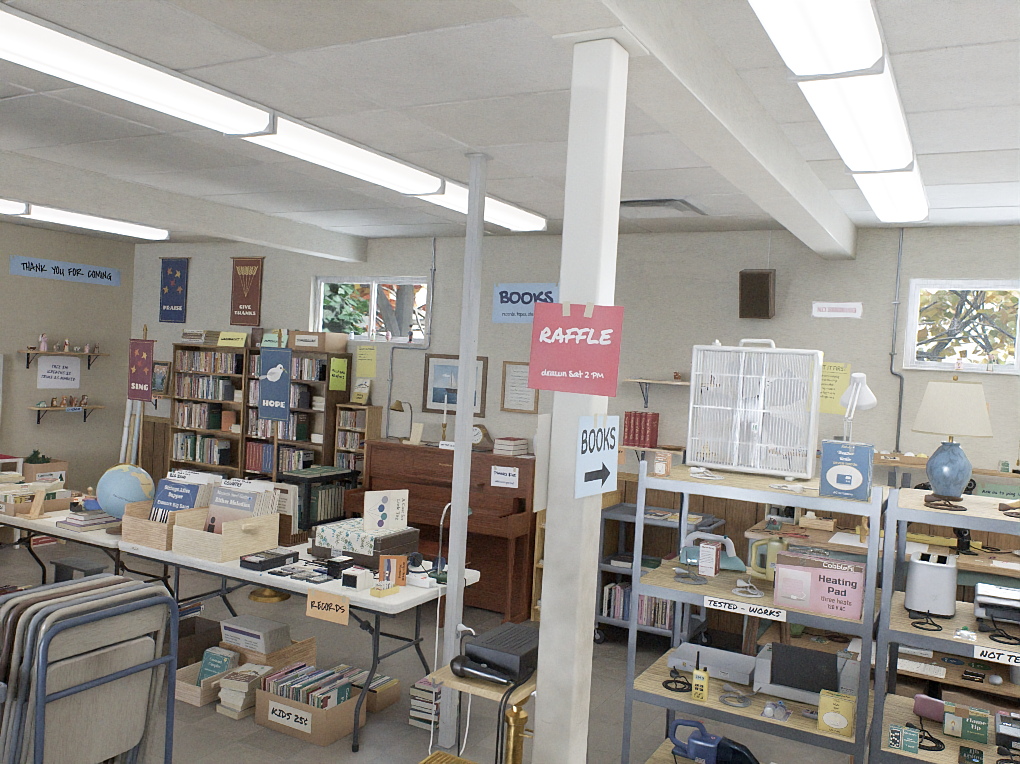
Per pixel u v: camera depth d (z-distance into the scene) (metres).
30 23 2.512
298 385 7.187
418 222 6.080
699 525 5.349
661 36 2.055
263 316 7.721
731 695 3.371
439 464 6.386
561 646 1.966
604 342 1.914
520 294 6.475
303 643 4.788
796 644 5.070
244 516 4.469
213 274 8.021
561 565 1.966
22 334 7.599
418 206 5.442
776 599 3.171
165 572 5.198
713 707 3.252
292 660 4.718
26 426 7.686
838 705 3.066
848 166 3.482
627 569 5.516
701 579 3.473
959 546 4.787
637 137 3.488
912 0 2.093
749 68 2.644
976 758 2.917
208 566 4.264
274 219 6.212
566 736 1.960
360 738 4.072
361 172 4.039
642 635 5.871
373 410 6.985
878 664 2.971
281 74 2.938
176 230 7.286
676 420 5.900
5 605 2.527
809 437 3.468
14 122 3.827
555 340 1.972
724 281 5.742
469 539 6.298
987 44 2.342
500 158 3.991
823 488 3.093
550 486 1.980
